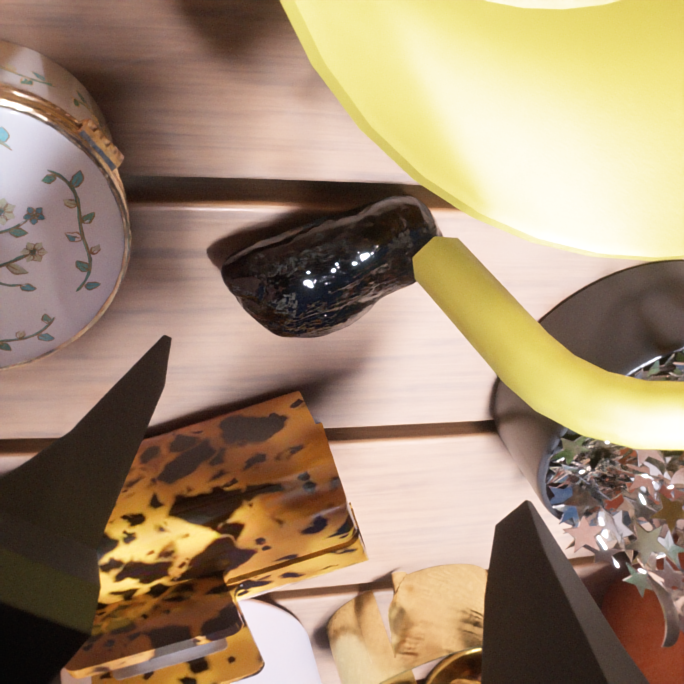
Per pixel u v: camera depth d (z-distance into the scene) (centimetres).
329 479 22.6
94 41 17.4
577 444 24.8
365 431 27.8
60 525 11.3
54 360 22.3
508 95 16.4
